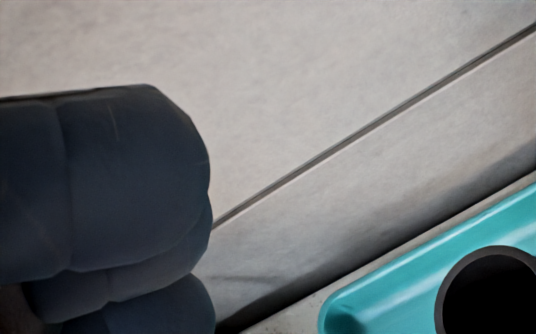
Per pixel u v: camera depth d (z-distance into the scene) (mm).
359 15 209
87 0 177
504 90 257
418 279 281
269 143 246
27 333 54
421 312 280
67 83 198
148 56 199
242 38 204
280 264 315
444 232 266
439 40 227
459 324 167
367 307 289
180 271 60
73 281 54
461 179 298
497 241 272
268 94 226
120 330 66
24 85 193
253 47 208
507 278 177
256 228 287
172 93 214
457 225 264
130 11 184
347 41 217
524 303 202
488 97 258
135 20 187
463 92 252
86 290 55
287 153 253
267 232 291
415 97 247
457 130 269
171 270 58
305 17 204
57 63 190
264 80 221
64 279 53
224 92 220
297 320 313
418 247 269
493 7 221
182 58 204
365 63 227
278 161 255
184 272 60
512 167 301
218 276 309
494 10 222
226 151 243
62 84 197
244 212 275
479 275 167
